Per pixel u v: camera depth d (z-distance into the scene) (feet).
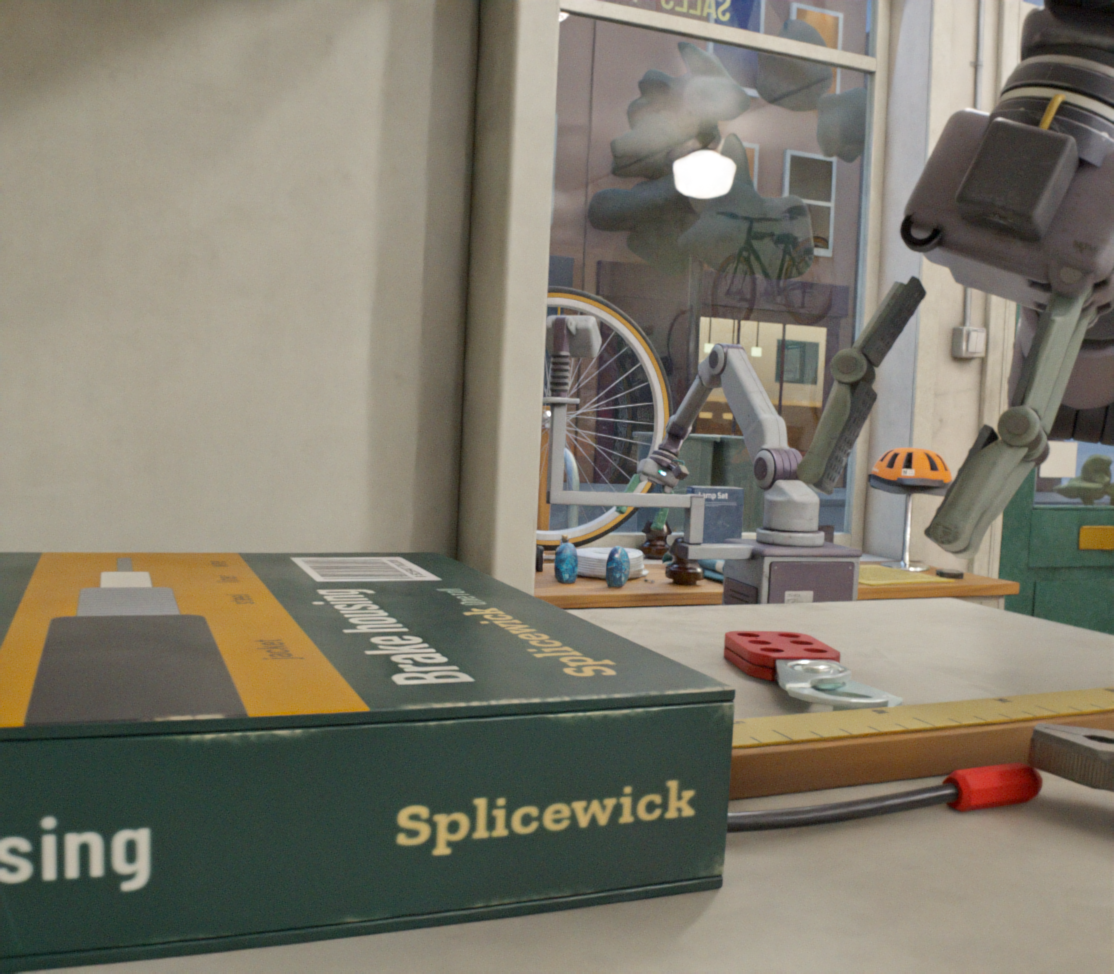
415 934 0.669
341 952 0.640
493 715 0.684
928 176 1.396
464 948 0.653
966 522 1.304
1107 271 1.274
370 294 1.581
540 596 7.311
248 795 0.630
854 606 2.021
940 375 10.200
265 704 0.651
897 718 1.044
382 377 1.596
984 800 0.921
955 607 2.051
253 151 1.507
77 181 1.427
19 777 0.583
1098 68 1.294
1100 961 0.655
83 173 1.429
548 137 1.497
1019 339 2.169
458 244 1.624
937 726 1.022
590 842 0.714
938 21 9.870
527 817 0.696
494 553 1.512
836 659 1.410
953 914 0.722
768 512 6.523
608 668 0.789
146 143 1.455
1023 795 0.937
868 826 0.886
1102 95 1.289
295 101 1.523
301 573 1.179
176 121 1.467
